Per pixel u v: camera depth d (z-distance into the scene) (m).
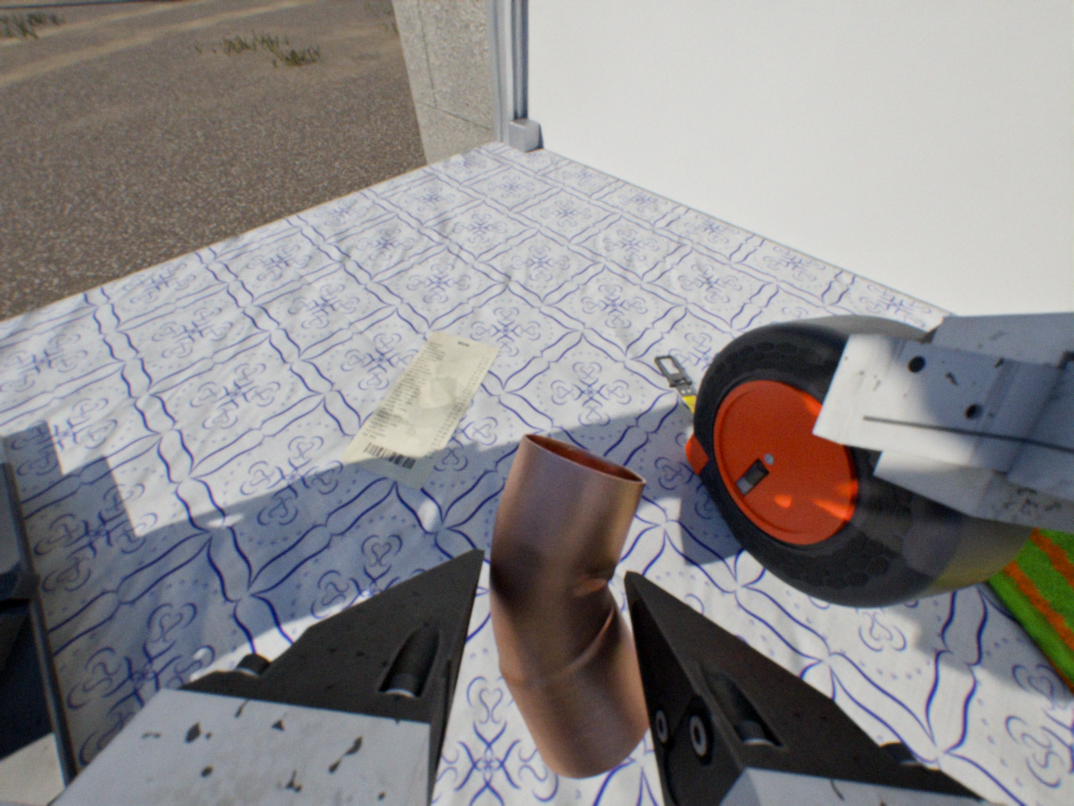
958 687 0.194
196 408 0.293
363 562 0.227
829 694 0.192
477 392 0.306
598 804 0.167
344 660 0.064
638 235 0.453
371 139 2.625
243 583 0.219
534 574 0.094
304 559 0.227
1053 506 0.067
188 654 0.198
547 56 0.508
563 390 0.308
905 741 0.181
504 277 0.399
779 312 0.371
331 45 4.246
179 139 2.579
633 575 0.115
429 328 0.350
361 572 0.223
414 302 0.373
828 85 0.339
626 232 0.457
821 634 0.207
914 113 0.313
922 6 0.280
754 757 0.056
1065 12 0.244
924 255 0.362
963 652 0.203
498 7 0.477
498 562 0.103
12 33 4.377
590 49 0.464
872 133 0.337
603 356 0.332
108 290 0.377
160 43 4.191
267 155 2.441
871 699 0.191
